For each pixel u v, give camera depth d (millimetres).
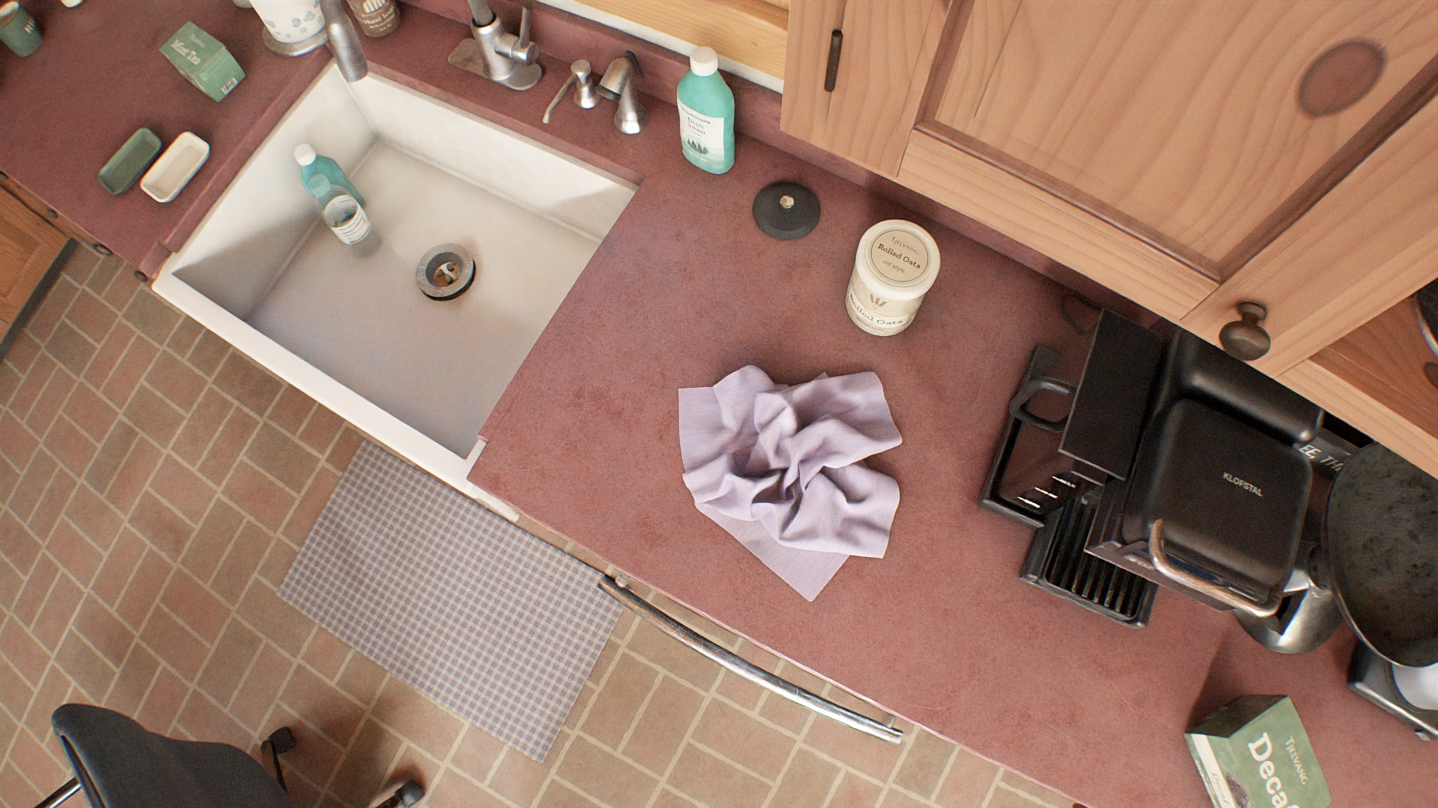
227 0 1259
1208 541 641
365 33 1211
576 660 1783
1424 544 735
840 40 453
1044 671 916
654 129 1148
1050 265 1051
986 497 944
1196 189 410
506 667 1775
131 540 1853
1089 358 760
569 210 1334
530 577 1841
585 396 1021
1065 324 1056
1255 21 301
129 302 2070
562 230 1389
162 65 1214
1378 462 759
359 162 1435
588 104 1155
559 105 1163
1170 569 630
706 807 1689
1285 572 632
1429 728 843
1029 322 1056
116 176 1132
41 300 2077
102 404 1971
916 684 913
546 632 1802
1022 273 1079
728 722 1749
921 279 926
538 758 1713
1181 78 352
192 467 1918
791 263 1080
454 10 1193
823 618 938
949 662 921
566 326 1050
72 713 719
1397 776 857
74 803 1628
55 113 1191
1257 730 790
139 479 1905
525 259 1372
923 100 473
